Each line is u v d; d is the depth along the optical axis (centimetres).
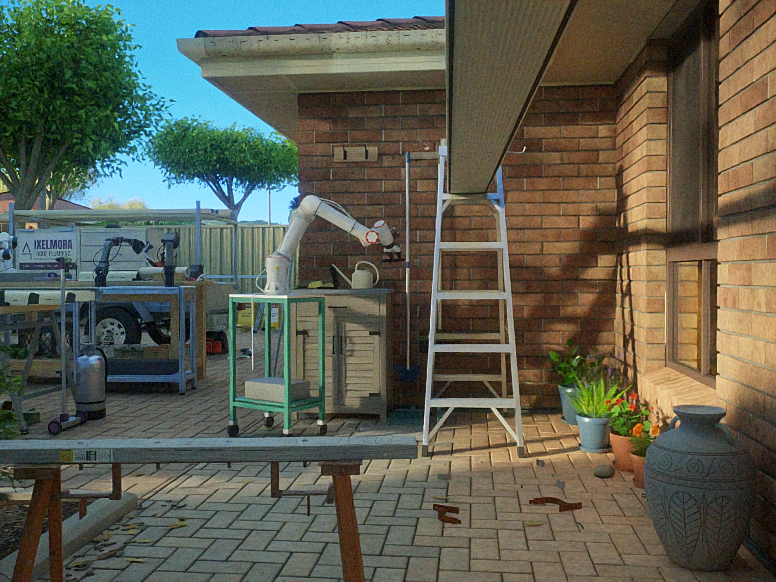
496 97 189.9
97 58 1513.4
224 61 468.9
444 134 505.1
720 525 228.2
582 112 495.8
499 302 472.2
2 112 1652.5
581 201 496.4
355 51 457.8
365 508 299.2
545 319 500.7
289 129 653.7
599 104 493.6
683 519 231.6
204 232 1313.0
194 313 604.9
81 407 480.6
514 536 267.3
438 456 383.5
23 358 633.4
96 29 1554.2
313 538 265.3
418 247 508.7
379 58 458.3
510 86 178.6
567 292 499.4
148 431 446.2
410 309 510.2
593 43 410.8
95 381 482.0
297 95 529.5
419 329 509.9
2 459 142.2
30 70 1568.1
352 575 138.4
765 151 240.9
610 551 252.5
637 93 428.8
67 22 1508.3
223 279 1311.2
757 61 247.7
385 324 471.5
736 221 267.7
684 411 238.5
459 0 121.9
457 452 392.3
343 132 512.5
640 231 421.0
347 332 475.3
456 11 127.4
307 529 276.1
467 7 125.2
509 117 215.1
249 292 1306.9
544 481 337.3
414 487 329.0
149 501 308.8
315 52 459.8
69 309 819.9
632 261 441.7
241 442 147.1
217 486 330.3
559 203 498.7
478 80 173.4
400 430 444.3
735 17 269.1
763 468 242.8
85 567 240.0
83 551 253.7
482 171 330.7
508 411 504.8
